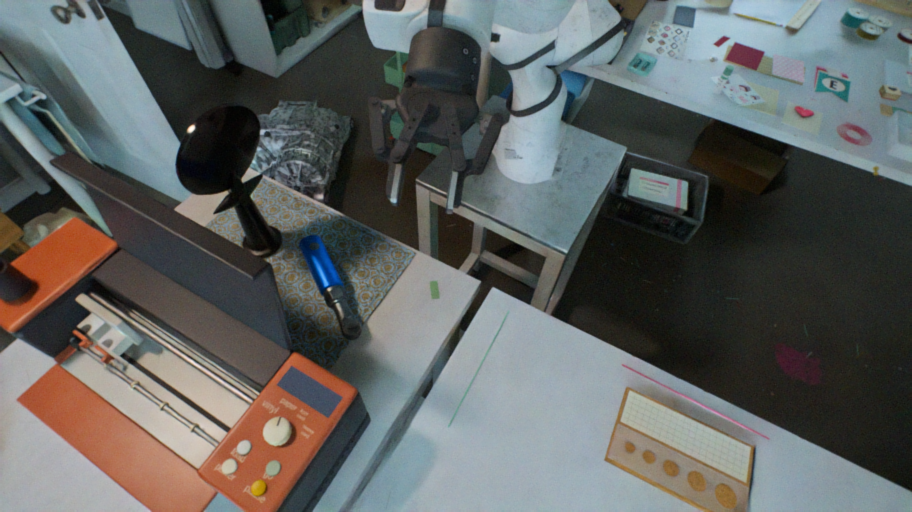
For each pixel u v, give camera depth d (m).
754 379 1.724
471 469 0.683
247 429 0.564
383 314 0.827
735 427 0.730
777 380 1.724
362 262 0.885
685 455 0.696
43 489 0.649
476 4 0.451
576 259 1.543
